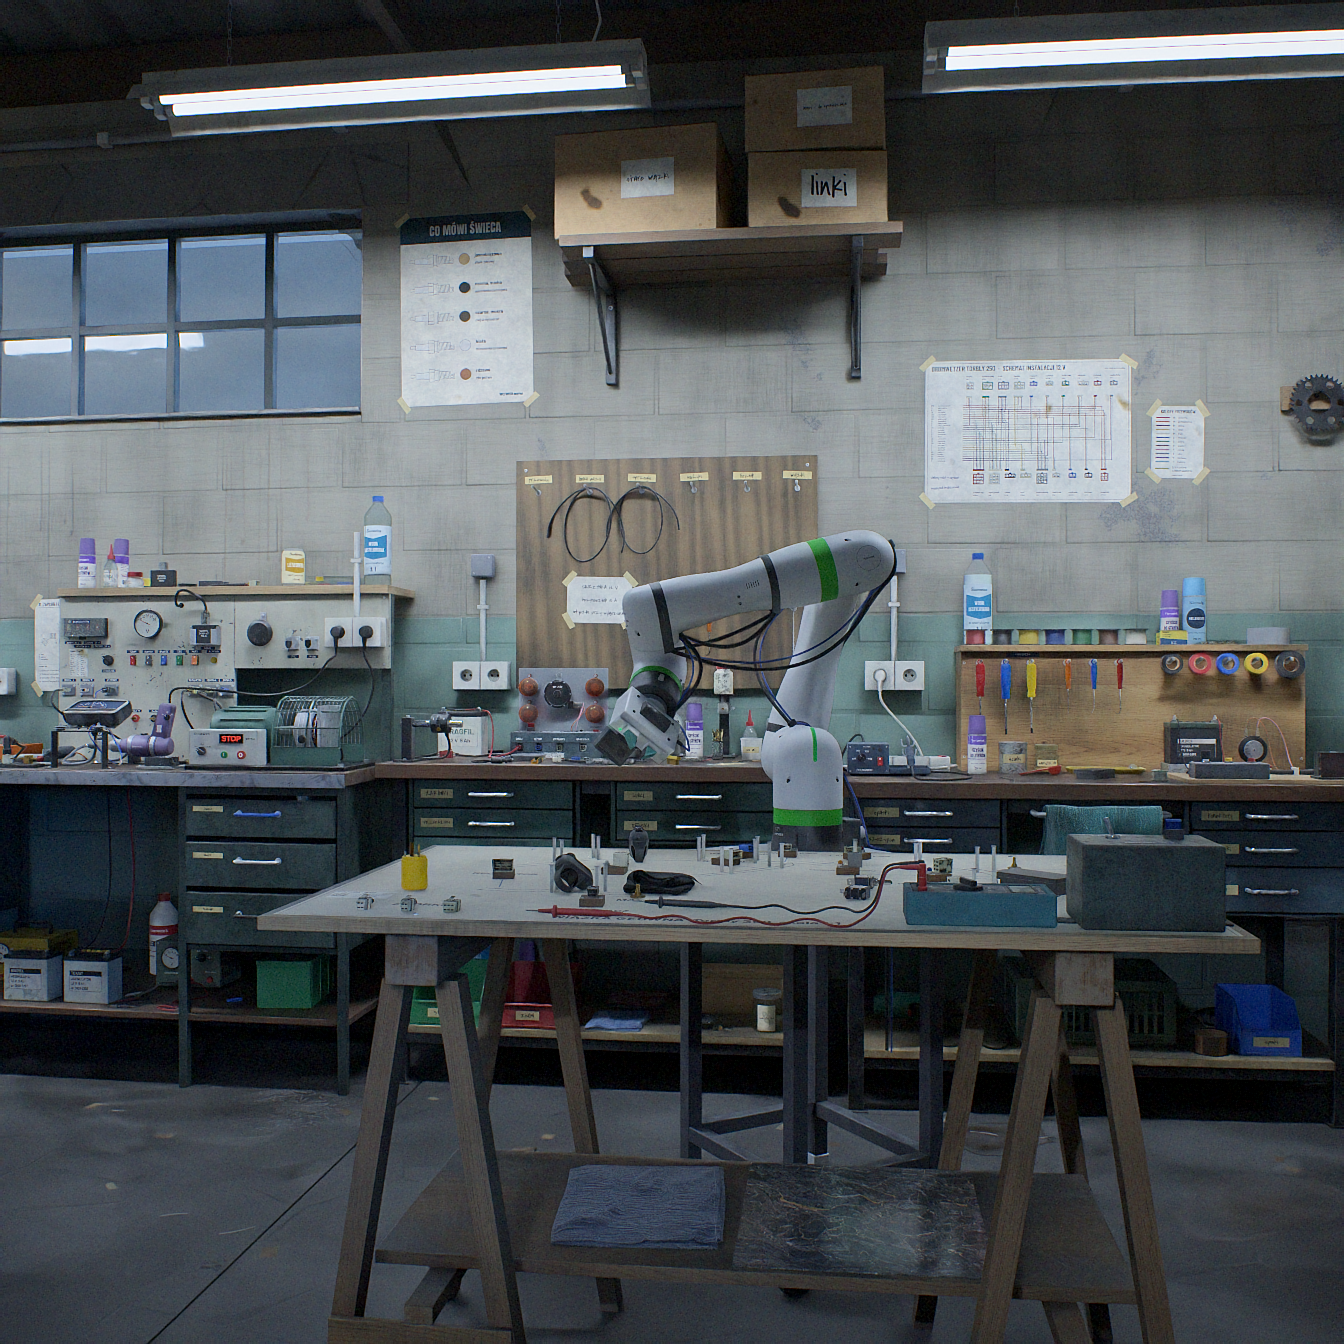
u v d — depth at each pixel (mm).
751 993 3763
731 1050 3532
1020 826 3913
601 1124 3306
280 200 4216
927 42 3027
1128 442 3879
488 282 4127
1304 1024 3806
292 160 4212
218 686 3973
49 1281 2408
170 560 4259
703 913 1741
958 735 3843
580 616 4067
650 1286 2412
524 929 1670
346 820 3535
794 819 2561
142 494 4274
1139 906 1609
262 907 3544
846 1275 1778
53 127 4325
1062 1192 2065
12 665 4327
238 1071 3740
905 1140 2595
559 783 3575
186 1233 2631
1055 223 3914
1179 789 3260
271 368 4334
